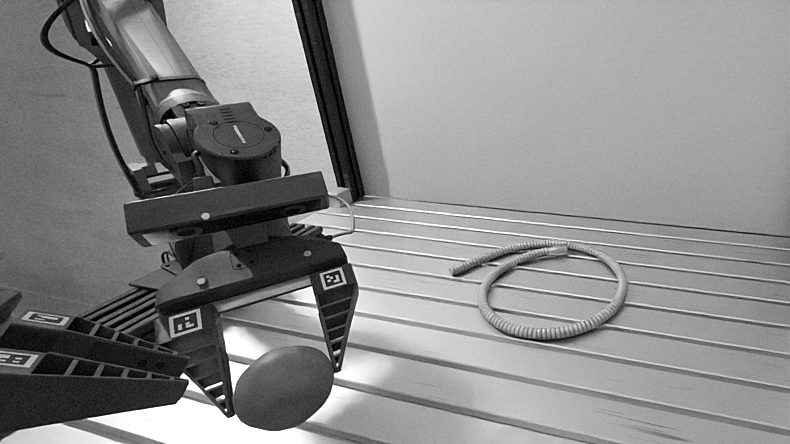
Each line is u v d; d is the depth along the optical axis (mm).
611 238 812
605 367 506
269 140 366
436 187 975
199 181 330
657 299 630
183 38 1117
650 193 847
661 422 435
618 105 798
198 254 635
